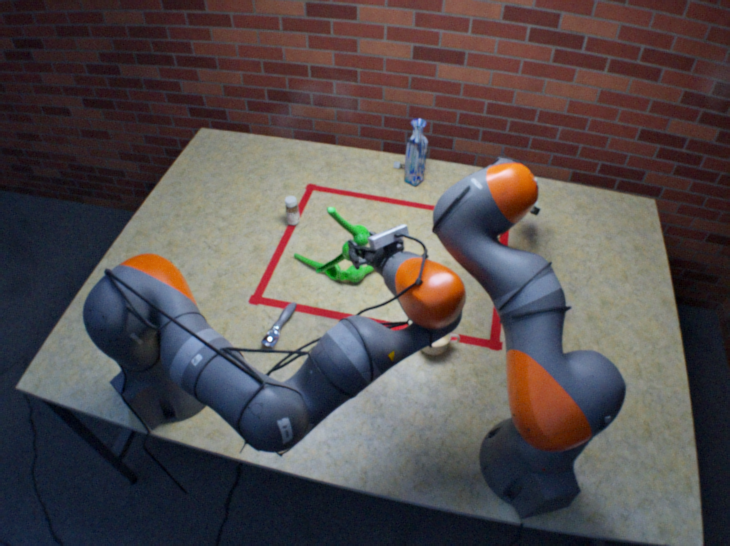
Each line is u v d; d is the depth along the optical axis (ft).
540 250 5.611
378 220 5.897
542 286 3.083
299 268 5.422
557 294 3.103
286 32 6.534
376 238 3.617
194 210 6.003
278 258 5.511
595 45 5.735
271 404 2.923
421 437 4.223
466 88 6.595
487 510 3.819
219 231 5.775
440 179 6.382
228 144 6.856
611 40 5.636
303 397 3.285
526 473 3.577
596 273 5.398
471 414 4.356
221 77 7.276
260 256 5.530
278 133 7.847
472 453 4.128
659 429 4.218
